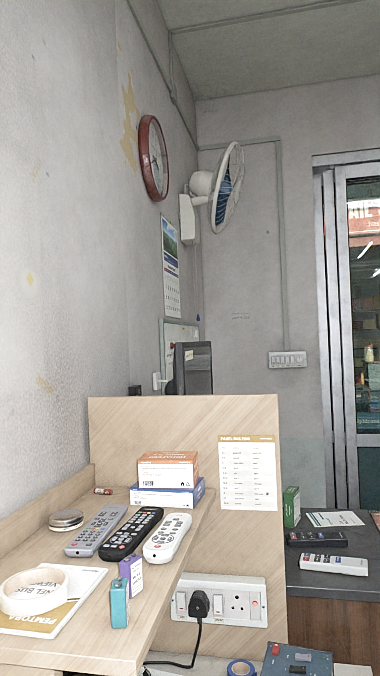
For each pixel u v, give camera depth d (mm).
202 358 1394
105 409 1041
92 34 1202
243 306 2655
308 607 1041
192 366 1239
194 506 877
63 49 1031
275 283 2618
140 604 560
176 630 1009
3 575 646
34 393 853
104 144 1253
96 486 1036
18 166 832
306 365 2549
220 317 2682
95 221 1170
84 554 681
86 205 1119
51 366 919
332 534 1247
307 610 1042
